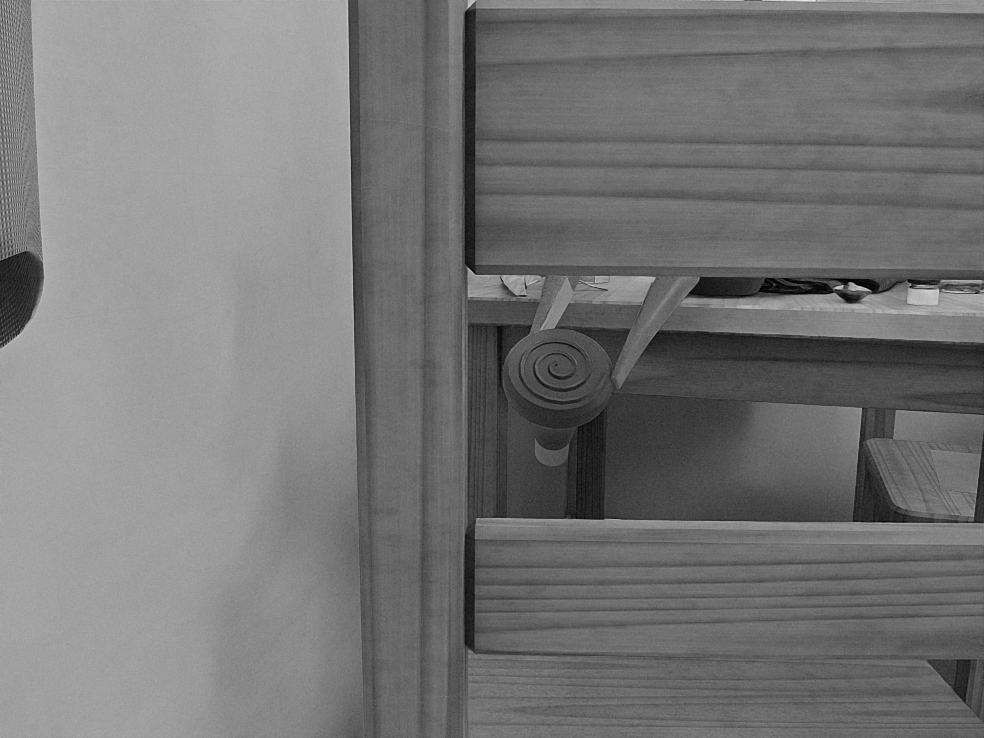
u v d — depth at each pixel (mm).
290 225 716
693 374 903
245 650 680
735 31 273
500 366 961
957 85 274
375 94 266
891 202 281
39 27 446
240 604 670
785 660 726
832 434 1854
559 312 631
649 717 642
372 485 288
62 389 478
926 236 282
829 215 282
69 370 482
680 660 727
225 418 638
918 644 306
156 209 549
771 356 878
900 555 301
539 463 1721
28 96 324
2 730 445
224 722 654
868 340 806
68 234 476
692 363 901
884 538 302
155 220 548
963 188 279
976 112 275
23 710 459
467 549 309
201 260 599
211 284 612
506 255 288
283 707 745
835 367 862
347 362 837
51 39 455
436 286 276
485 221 286
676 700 665
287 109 701
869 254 284
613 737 616
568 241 286
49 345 467
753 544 302
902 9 271
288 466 734
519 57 277
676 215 284
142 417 546
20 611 455
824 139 278
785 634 307
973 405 832
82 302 489
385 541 291
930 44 272
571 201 284
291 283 723
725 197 282
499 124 281
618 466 1998
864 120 276
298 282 735
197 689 618
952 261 283
